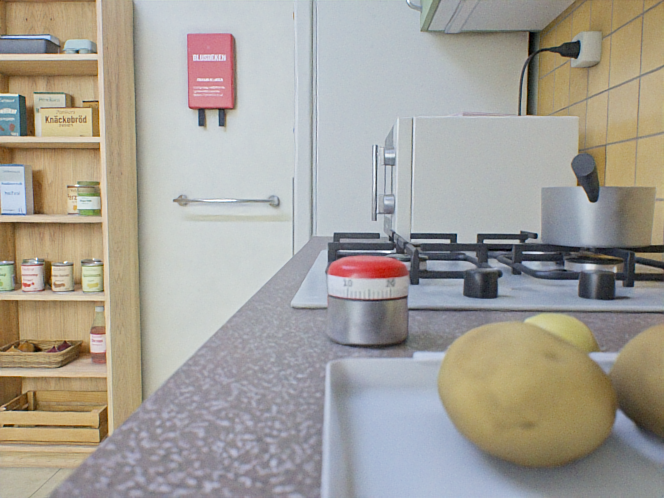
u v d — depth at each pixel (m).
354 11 1.627
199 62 2.319
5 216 2.138
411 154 1.165
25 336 2.446
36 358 2.199
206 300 2.443
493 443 0.214
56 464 2.216
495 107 1.639
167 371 2.475
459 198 1.168
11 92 2.359
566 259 0.788
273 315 0.541
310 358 0.397
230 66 2.317
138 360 2.428
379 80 1.641
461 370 0.229
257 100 2.366
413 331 0.479
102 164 2.091
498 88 1.634
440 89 1.639
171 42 2.355
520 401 0.207
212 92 2.328
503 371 0.213
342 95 1.648
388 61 1.636
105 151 2.088
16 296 2.149
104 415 2.241
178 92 2.372
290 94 2.360
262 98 2.364
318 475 0.230
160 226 2.422
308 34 1.636
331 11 1.629
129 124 2.310
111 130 2.138
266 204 2.401
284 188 2.393
